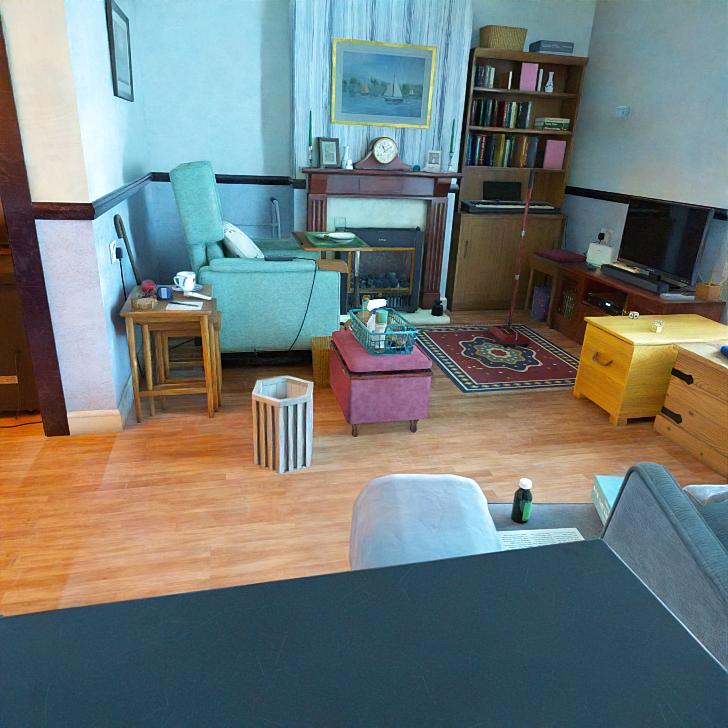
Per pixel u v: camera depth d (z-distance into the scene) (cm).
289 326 311.8
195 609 20.6
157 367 291.9
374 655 19.1
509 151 433.1
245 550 182.8
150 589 165.4
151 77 377.0
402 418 254.2
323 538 190.0
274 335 311.8
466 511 110.1
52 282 222.7
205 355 255.2
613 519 51.3
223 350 309.0
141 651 18.9
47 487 209.9
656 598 22.2
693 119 342.5
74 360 235.8
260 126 403.3
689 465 246.0
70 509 198.4
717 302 318.1
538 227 448.4
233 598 21.2
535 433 267.4
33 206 210.0
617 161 409.9
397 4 369.8
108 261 244.6
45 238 216.3
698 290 323.3
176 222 414.1
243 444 245.6
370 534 107.2
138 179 335.2
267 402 216.0
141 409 272.2
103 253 235.4
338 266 306.6
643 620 21.1
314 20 362.2
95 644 19.0
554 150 441.4
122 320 270.5
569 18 424.8
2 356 246.6
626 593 22.4
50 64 196.6
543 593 22.2
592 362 293.8
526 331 415.1
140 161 354.2
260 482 219.2
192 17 369.9
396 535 103.7
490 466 237.8
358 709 17.3
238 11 374.6
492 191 458.1
